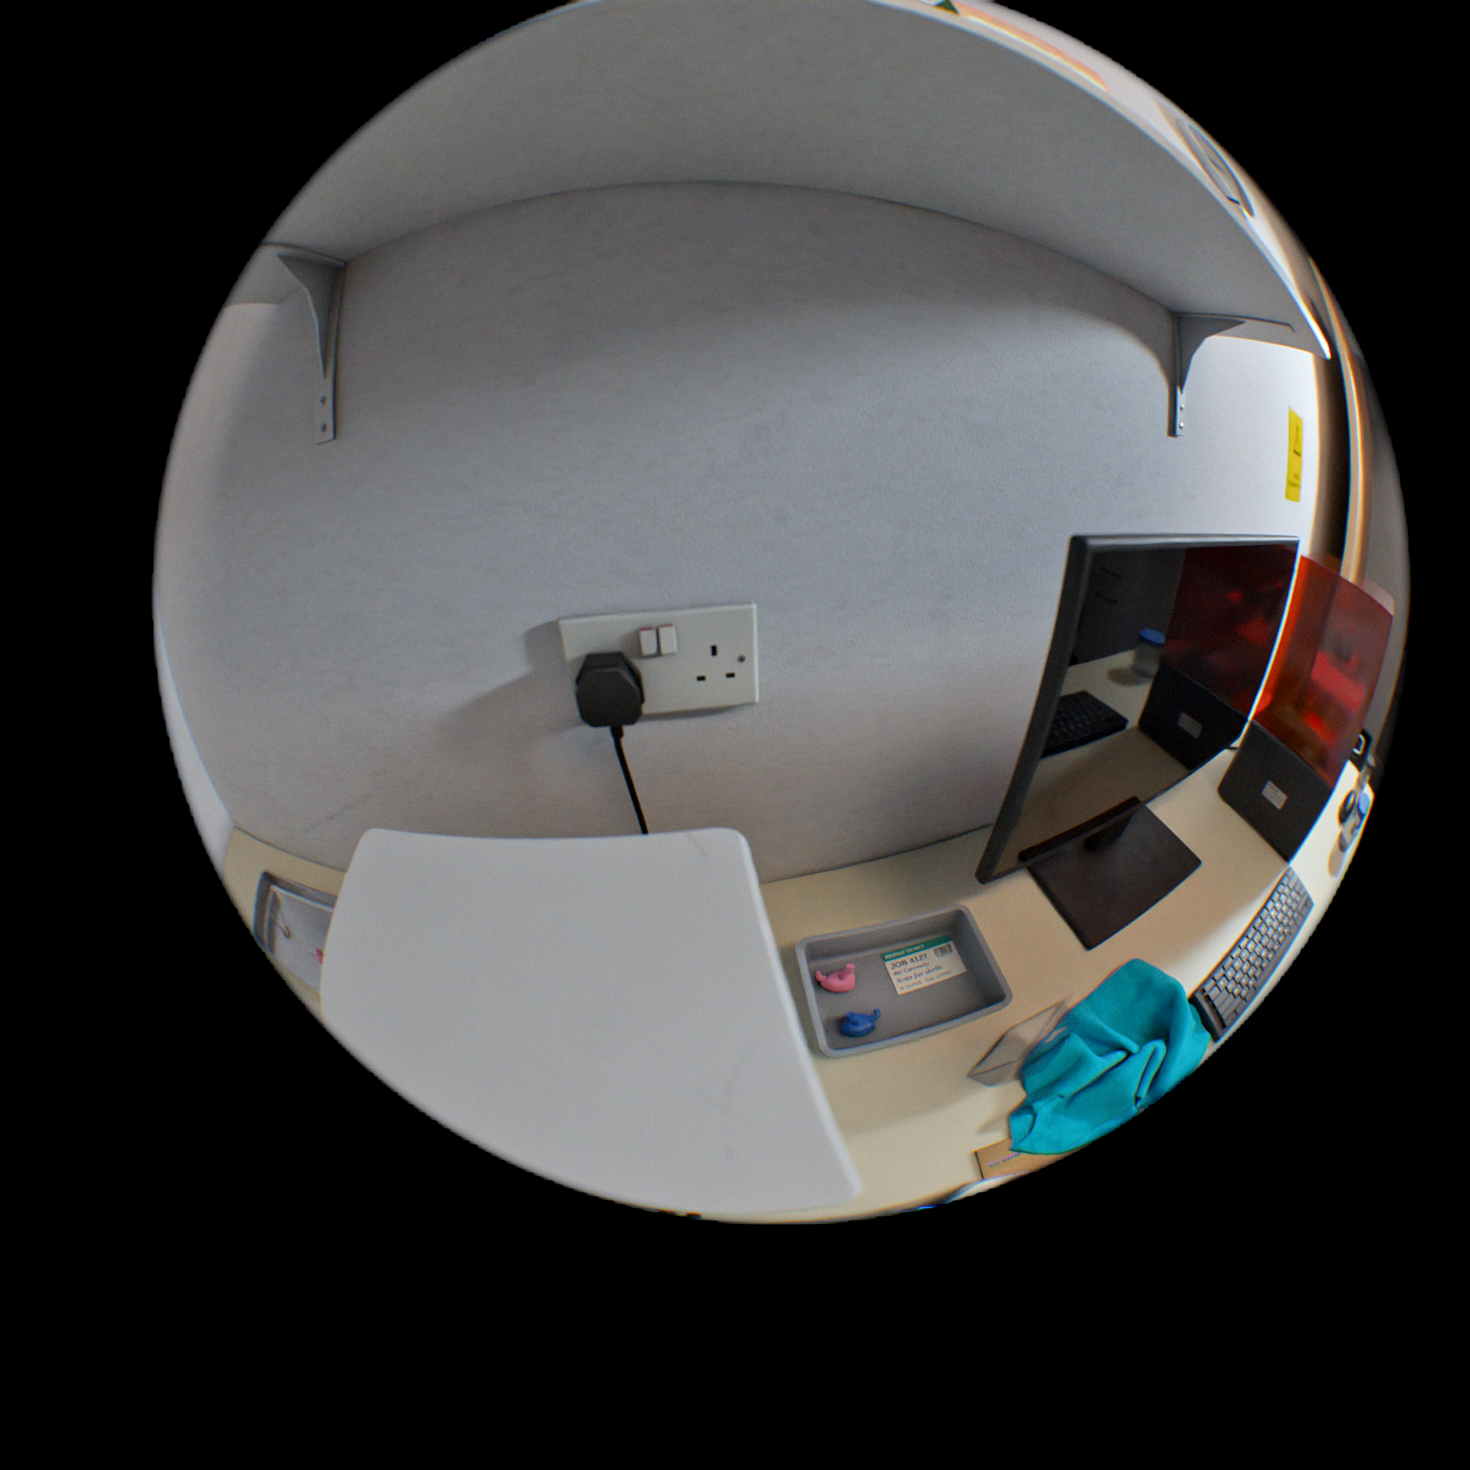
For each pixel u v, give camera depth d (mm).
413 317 231
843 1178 69
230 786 276
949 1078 239
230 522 215
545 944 185
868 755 449
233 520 216
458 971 151
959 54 85
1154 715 322
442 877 208
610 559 331
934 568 393
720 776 418
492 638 329
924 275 305
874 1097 232
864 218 280
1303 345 208
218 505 201
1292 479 532
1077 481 399
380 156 83
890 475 356
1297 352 446
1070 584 251
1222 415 425
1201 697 346
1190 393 400
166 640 170
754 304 291
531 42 53
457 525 294
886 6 57
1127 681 291
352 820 347
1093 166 148
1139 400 385
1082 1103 147
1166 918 335
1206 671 332
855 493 355
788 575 366
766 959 192
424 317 234
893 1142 178
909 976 354
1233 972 190
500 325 255
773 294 291
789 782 439
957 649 429
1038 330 338
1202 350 384
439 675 327
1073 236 264
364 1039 68
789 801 448
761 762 423
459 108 84
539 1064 115
